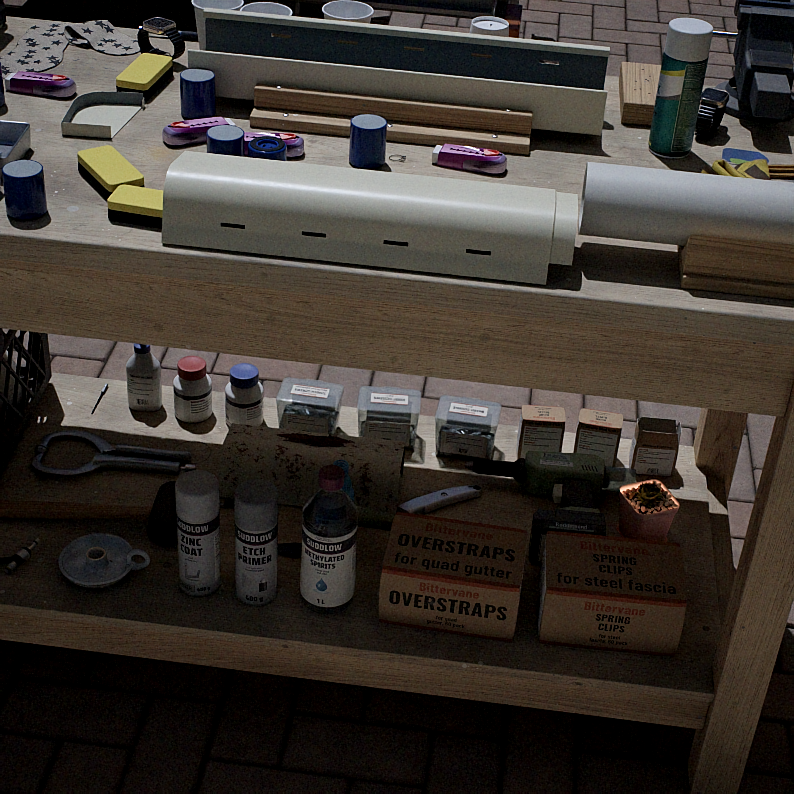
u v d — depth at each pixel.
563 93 2.020
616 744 2.298
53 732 2.254
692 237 1.711
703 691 2.103
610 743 2.299
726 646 2.047
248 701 2.330
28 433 2.520
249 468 2.376
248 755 2.238
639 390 1.827
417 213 1.717
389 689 2.367
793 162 2.050
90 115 2.049
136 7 3.332
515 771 2.242
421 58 2.133
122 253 1.756
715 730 2.127
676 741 2.308
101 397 2.620
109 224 1.795
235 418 2.544
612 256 1.799
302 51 2.149
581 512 2.310
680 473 2.529
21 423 2.486
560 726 2.323
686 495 2.479
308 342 1.846
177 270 1.761
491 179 1.957
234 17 2.120
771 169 2.001
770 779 2.255
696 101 1.998
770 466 1.880
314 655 2.167
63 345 3.144
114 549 2.270
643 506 2.318
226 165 1.773
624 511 2.349
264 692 2.348
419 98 2.050
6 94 2.096
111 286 1.834
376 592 2.237
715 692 2.093
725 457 2.530
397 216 1.719
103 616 2.161
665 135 2.023
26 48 2.234
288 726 2.296
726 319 1.708
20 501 2.330
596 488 2.429
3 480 2.410
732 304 1.719
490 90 2.030
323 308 1.814
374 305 1.803
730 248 1.713
